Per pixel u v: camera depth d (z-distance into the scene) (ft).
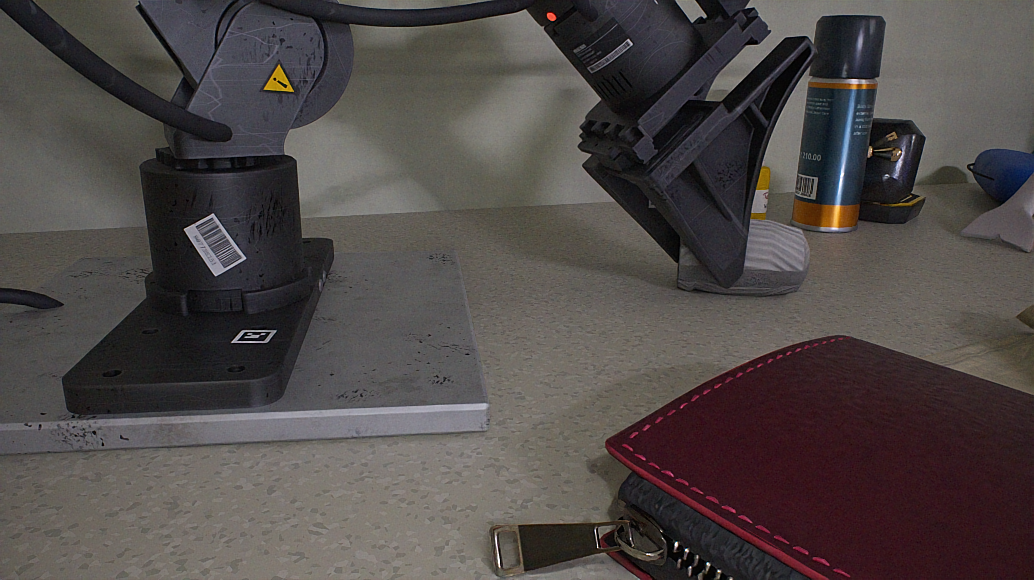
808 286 1.440
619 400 0.964
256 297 1.042
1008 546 0.497
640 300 1.347
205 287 1.029
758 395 0.688
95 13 1.732
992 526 0.515
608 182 1.437
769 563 0.521
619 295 1.372
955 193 2.408
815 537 0.525
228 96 0.939
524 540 0.631
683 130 1.185
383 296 1.229
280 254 1.069
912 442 0.607
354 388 0.899
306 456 0.823
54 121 1.768
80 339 1.035
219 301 1.044
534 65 2.083
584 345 1.140
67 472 0.787
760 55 2.290
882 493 0.556
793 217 1.929
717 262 1.295
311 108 1.011
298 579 0.635
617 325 1.224
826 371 0.724
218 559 0.658
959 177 2.669
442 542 0.684
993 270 1.563
